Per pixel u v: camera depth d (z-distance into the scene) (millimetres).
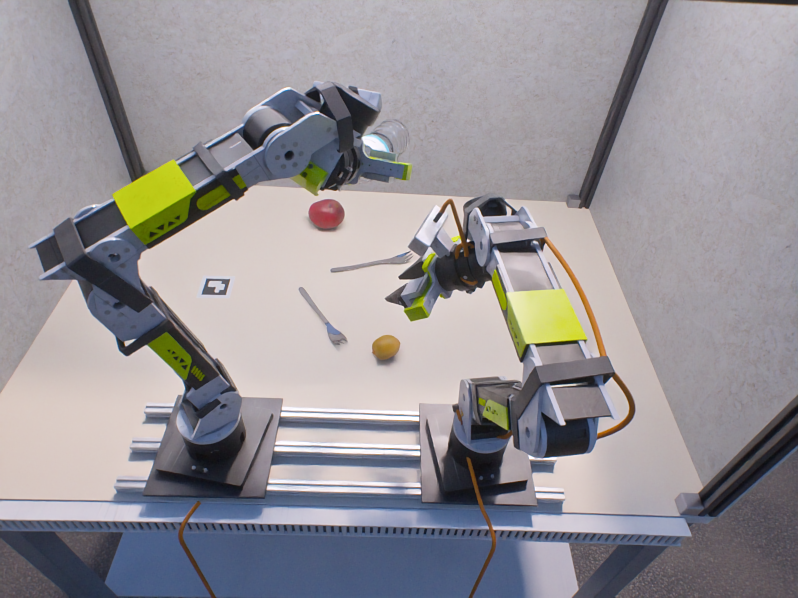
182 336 673
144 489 846
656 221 1132
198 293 1184
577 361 547
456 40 1213
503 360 1106
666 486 934
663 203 1108
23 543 1004
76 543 1664
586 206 1496
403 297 790
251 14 1176
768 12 834
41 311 1085
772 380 786
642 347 1155
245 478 859
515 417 625
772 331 790
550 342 576
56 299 1133
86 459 903
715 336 920
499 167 1441
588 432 562
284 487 868
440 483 883
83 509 849
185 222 575
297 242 1326
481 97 1305
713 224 940
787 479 1969
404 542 1493
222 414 813
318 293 1207
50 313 1114
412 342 1124
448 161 1428
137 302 601
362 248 1325
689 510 887
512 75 1268
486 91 1295
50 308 1114
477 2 1158
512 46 1222
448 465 889
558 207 1501
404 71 1261
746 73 876
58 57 1109
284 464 917
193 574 1405
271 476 901
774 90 811
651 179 1162
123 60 1247
